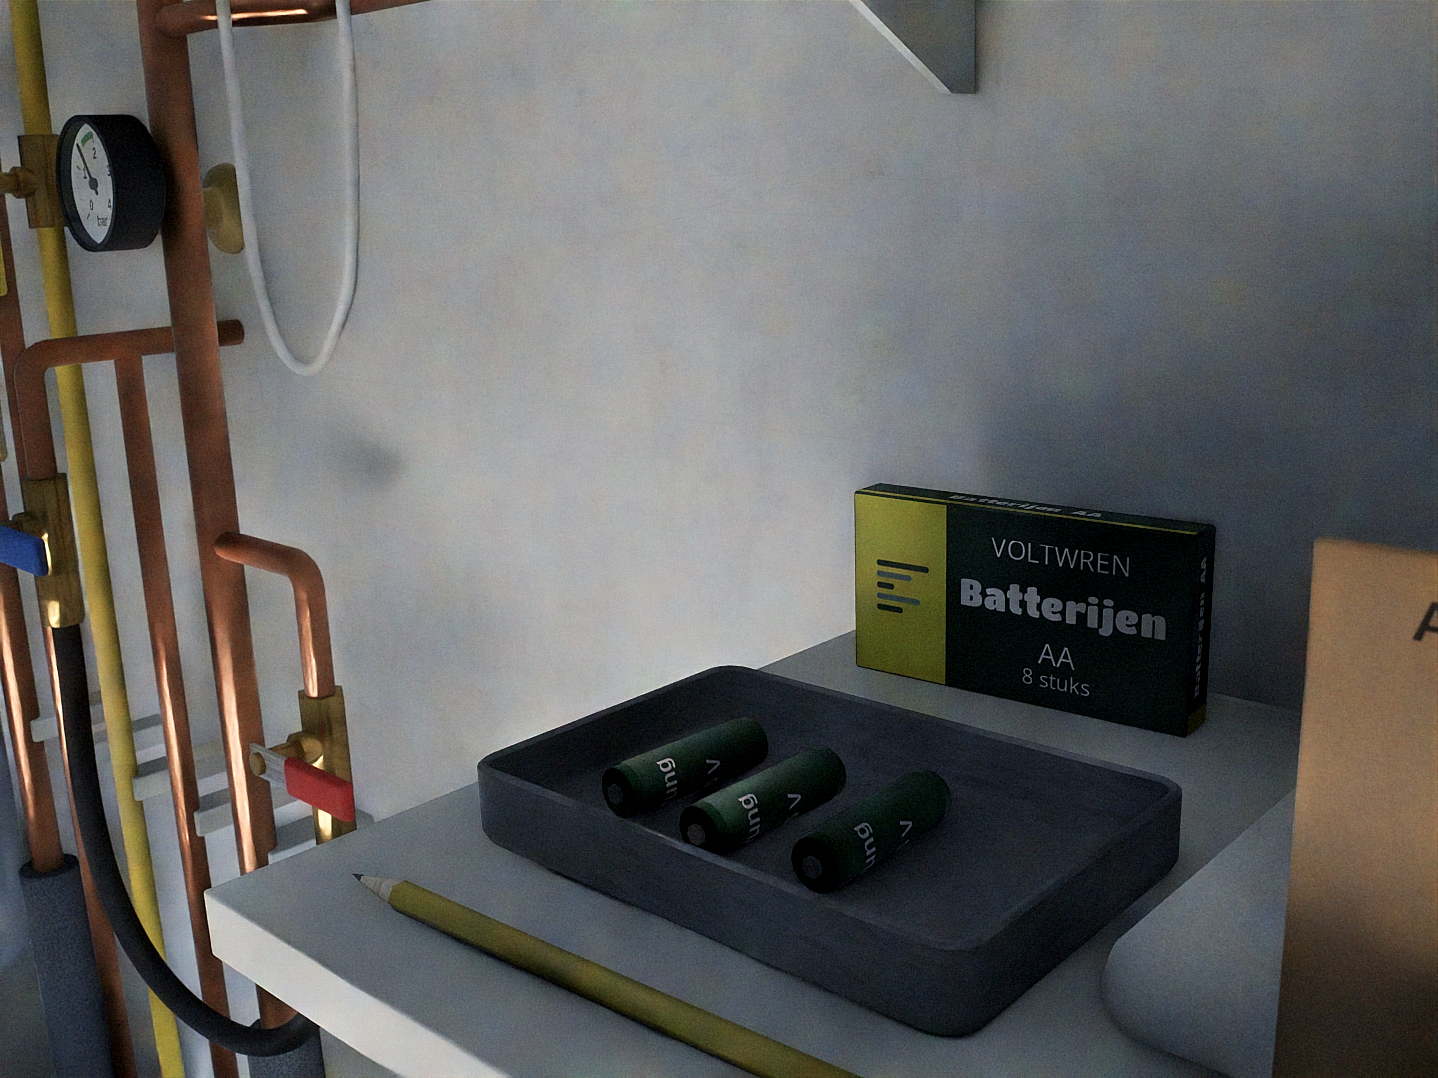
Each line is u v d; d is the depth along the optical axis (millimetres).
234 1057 881
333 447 782
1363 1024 227
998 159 474
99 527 852
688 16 551
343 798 635
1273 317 422
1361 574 214
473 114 648
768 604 585
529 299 647
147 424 784
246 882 351
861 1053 274
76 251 951
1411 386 400
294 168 754
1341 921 227
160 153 689
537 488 670
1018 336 482
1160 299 445
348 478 778
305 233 759
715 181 559
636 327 605
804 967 296
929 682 476
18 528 740
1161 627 418
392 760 806
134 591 994
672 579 621
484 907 335
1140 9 430
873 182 509
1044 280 471
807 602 571
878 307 519
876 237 513
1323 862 227
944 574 462
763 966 306
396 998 298
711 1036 272
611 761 400
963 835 355
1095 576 428
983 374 494
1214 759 405
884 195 507
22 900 1096
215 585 741
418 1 595
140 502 789
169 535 939
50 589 755
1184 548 408
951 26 457
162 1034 931
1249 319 427
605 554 647
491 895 341
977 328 492
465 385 692
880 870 339
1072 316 467
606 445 632
